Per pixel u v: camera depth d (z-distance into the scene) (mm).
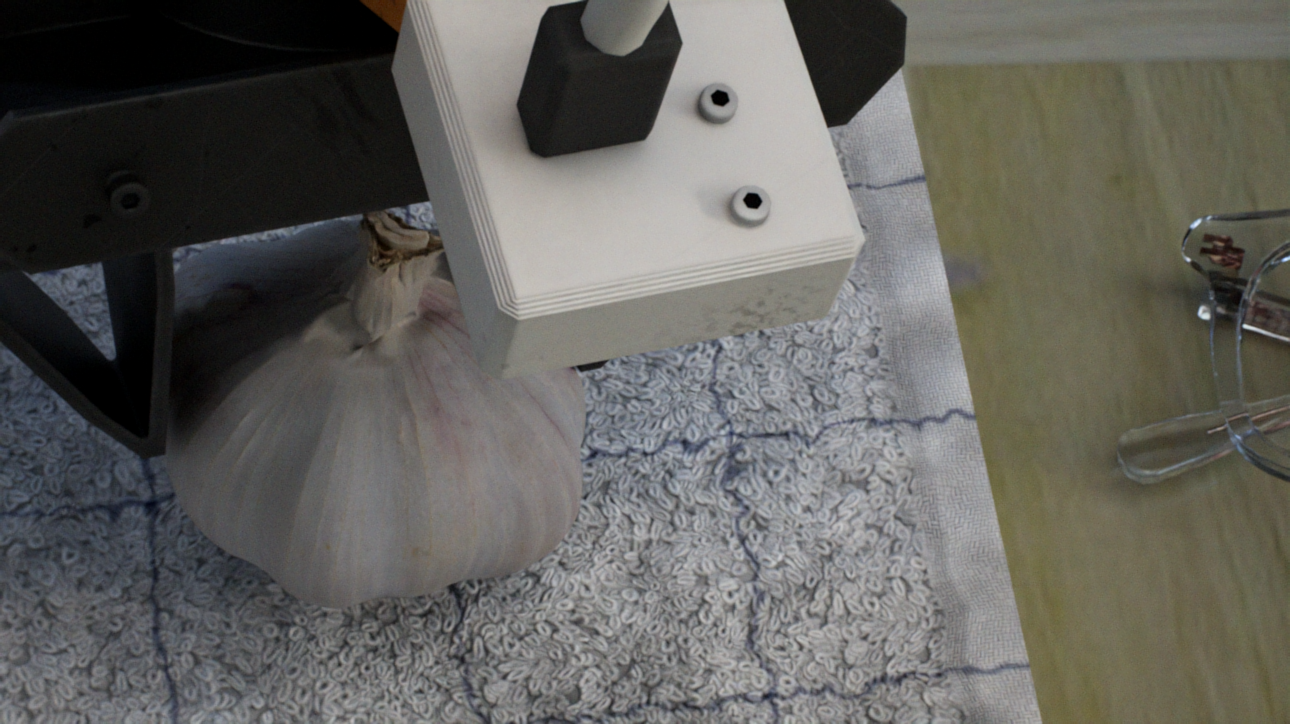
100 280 553
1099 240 567
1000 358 556
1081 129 578
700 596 529
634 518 535
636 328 361
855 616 528
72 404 481
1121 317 560
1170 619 535
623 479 538
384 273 471
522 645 524
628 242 355
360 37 445
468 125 358
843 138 570
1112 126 578
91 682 519
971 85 581
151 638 523
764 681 523
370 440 492
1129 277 564
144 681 519
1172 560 540
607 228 356
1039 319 560
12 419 540
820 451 542
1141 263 565
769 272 358
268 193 434
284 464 493
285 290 501
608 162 359
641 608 528
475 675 522
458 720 518
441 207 366
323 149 433
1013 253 566
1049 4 590
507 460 500
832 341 552
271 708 518
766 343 551
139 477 536
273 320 498
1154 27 588
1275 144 578
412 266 478
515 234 354
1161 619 535
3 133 417
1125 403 553
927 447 543
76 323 549
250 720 517
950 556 534
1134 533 542
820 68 450
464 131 357
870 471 540
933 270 558
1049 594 536
